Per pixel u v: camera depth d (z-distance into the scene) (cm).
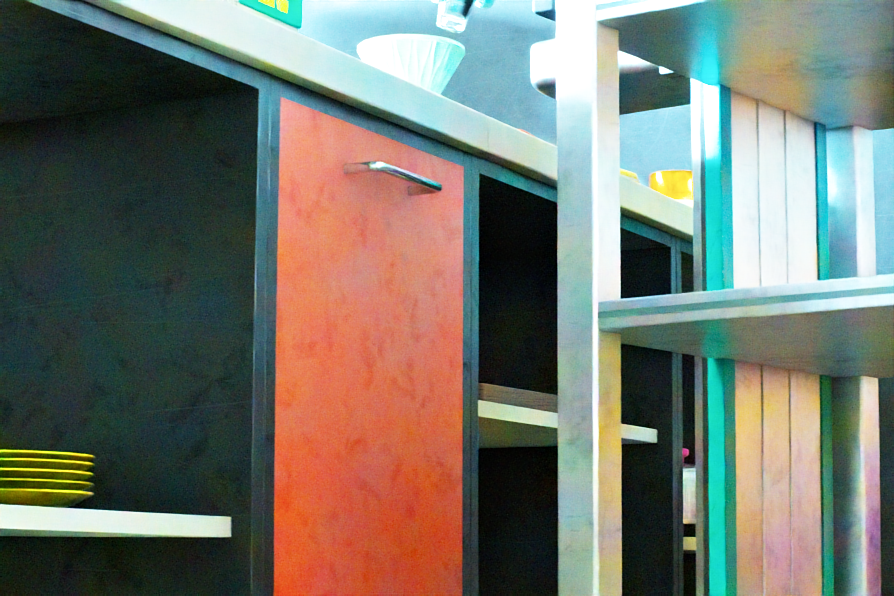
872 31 173.0
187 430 181.1
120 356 185.3
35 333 190.0
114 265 186.8
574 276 168.7
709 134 192.5
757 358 189.6
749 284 194.8
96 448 185.3
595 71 169.8
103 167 188.6
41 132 192.4
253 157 181.3
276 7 356.9
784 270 200.8
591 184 168.7
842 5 165.0
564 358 168.5
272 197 183.0
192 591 179.0
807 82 191.5
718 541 187.5
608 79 171.3
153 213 185.5
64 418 187.3
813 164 207.7
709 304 161.2
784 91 195.2
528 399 238.3
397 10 369.2
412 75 219.2
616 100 172.1
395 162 204.3
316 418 188.0
